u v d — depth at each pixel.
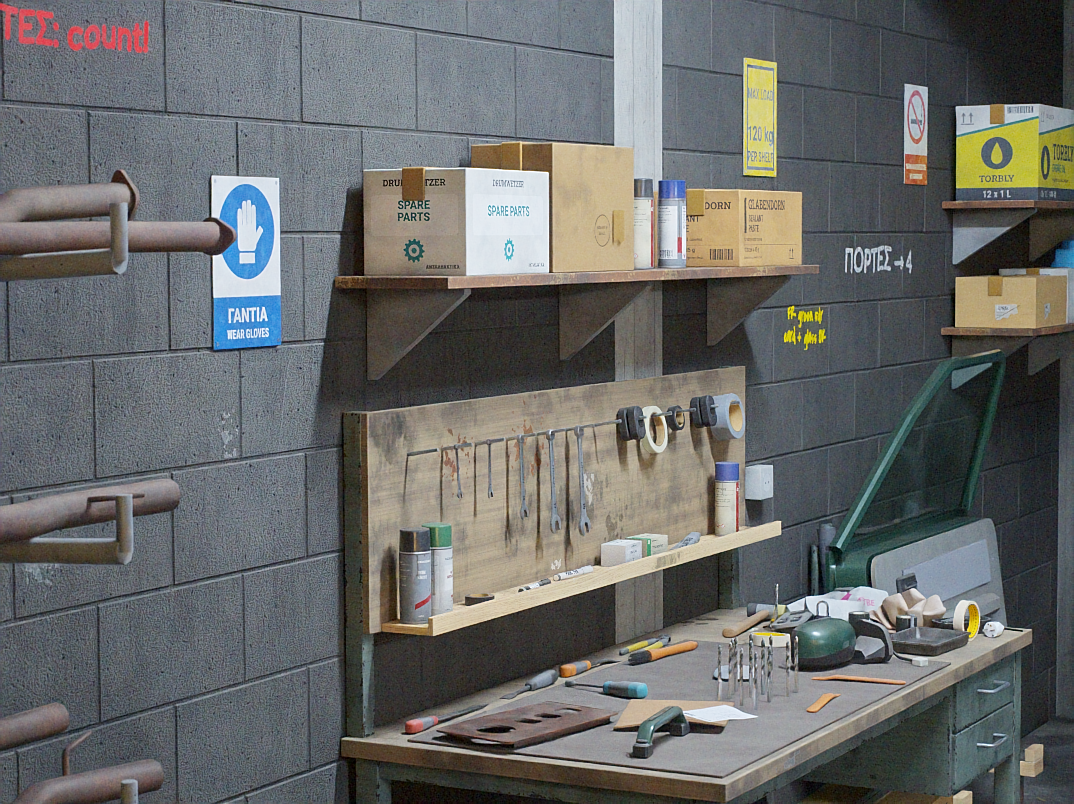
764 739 4.358
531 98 5.002
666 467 5.510
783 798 6.361
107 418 3.790
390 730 4.484
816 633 5.017
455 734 4.334
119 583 3.829
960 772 5.226
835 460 6.625
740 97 5.969
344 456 4.393
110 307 3.788
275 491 4.210
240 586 4.126
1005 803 5.593
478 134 4.811
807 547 6.461
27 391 3.617
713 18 5.809
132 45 3.817
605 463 5.230
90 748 3.778
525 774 4.225
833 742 4.474
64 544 3.076
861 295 6.767
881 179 6.883
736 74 5.943
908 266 7.106
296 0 4.221
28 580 3.633
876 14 6.807
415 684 4.656
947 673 5.058
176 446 3.952
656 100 5.539
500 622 4.952
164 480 3.425
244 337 4.104
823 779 5.333
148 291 3.873
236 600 4.116
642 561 5.147
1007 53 7.908
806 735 4.405
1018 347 7.377
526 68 4.978
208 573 4.041
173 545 3.954
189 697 4.010
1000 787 5.596
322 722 4.367
